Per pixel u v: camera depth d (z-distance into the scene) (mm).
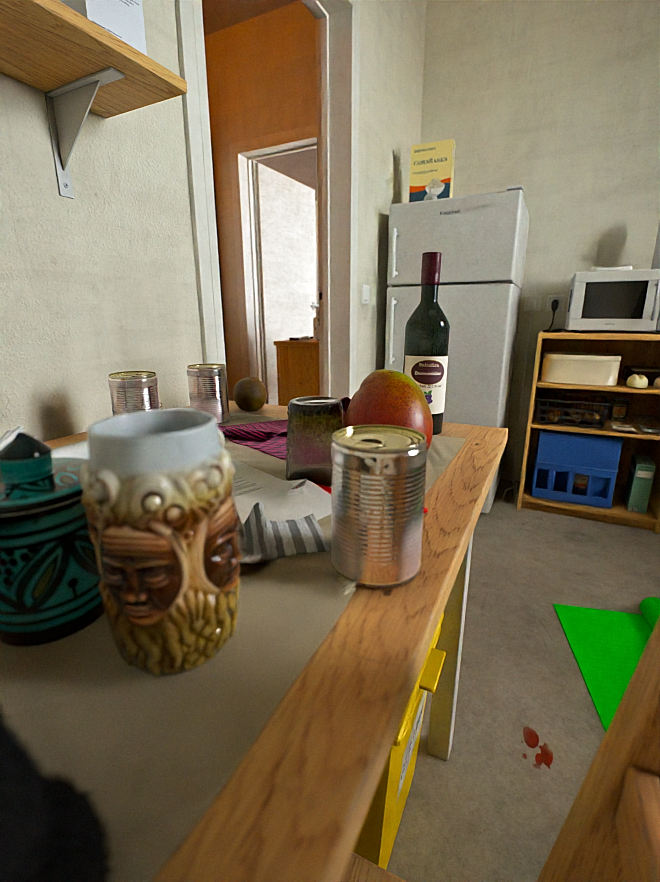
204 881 157
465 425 824
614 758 256
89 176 764
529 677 1173
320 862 163
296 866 162
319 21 1559
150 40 837
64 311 754
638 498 1992
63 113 688
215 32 2740
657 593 1524
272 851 166
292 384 2121
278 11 2536
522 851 786
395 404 475
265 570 353
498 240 1757
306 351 2041
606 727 1021
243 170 2929
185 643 238
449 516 449
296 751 206
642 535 1931
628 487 2087
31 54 581
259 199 3082
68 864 137
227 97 2812
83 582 280
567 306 2255
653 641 246
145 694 236
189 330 1022
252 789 189
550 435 2077
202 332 1052
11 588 257
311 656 263
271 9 2539
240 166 2898
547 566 1697
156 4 839
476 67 2174
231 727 217
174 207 939
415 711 727
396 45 1921
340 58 1559
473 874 754
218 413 830
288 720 222
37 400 731
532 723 1039
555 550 1812
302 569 354
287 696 236
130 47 594
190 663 244
